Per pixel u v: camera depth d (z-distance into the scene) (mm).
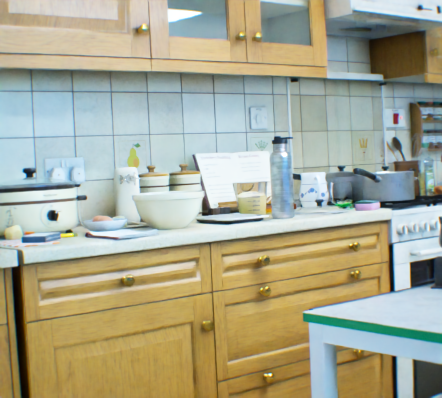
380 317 1786
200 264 2444
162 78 3052
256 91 3336
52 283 2151
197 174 2961
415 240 3046
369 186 3117
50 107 2769
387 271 2965
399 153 3889
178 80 3097
